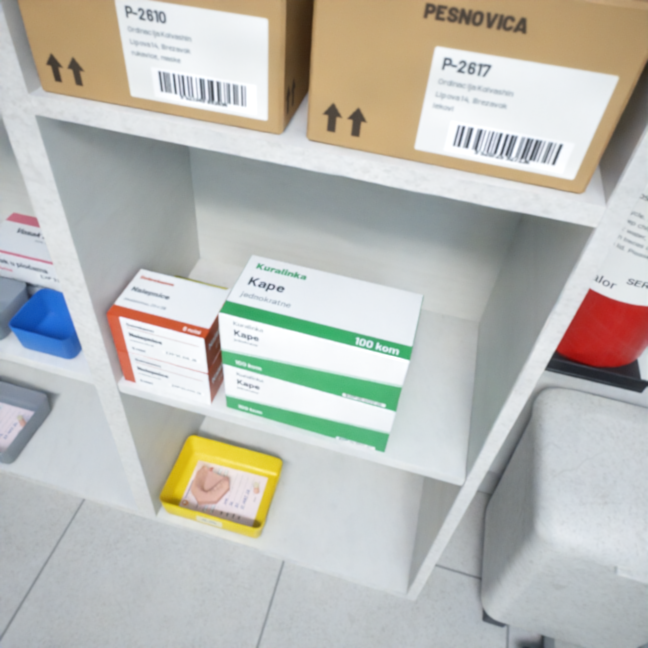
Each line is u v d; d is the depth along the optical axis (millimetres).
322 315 644
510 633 1075
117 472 1133
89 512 1193
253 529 1014
